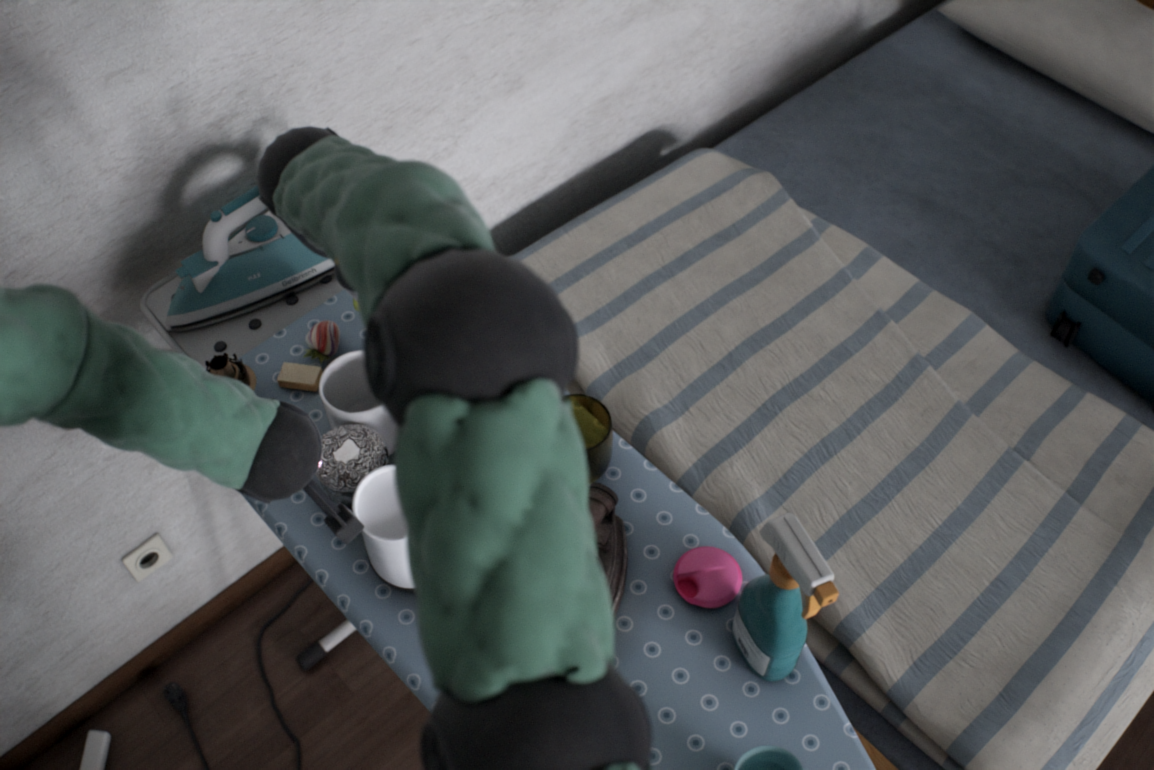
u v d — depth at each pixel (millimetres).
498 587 459
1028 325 1919
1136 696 1428
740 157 2199
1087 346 1850
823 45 2419
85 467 1555
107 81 1203
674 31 1979
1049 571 1498
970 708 1372
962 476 1601
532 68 1761
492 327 475
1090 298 1786
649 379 1712
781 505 1573
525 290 492
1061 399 1725
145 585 1827
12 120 1135
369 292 539
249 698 1938
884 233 2068
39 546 1572
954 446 1635
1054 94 2364
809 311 1803
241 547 1975
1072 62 2271
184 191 1396
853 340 1765
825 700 1040
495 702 452
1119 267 1718
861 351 1750
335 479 1103
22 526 1521
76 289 1354
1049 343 1891
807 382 1711
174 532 1804
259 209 1313
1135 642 1441
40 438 1453
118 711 1911
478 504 467
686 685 1052
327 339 1276
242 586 2033
